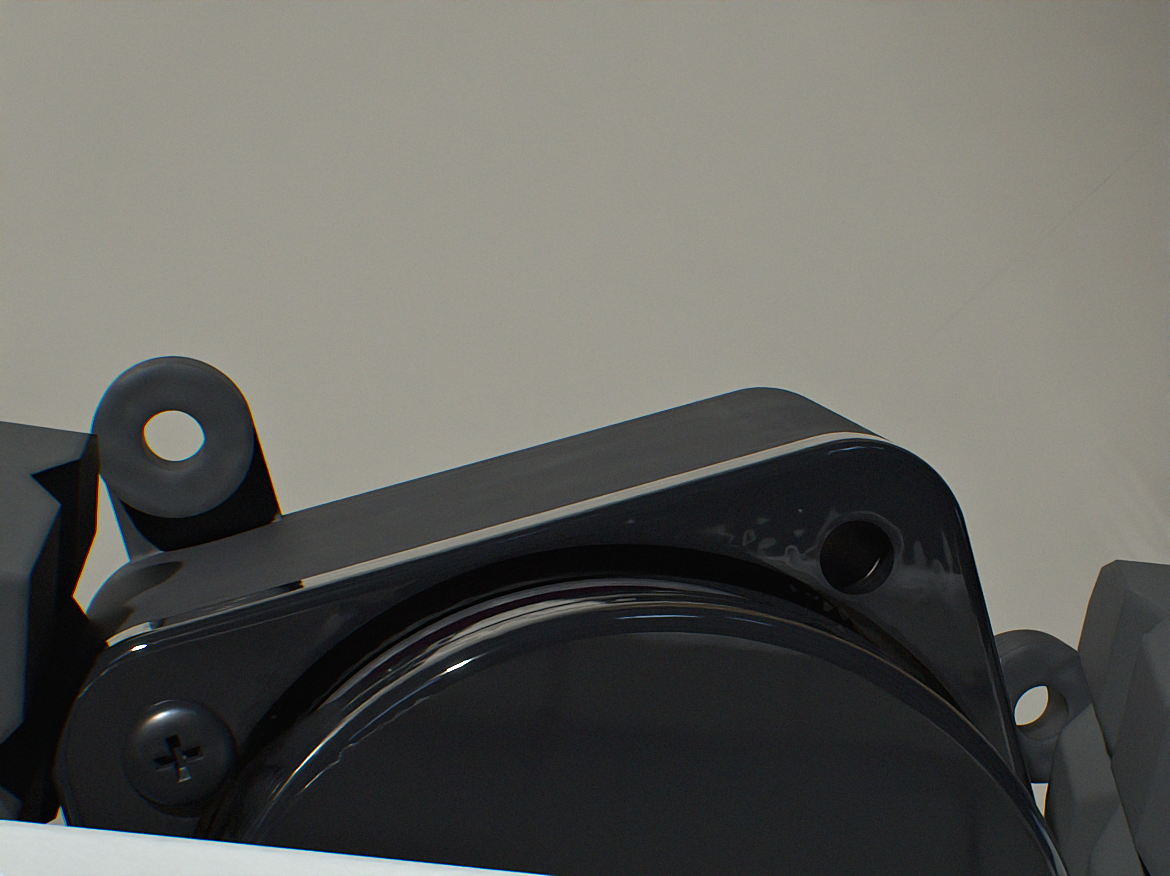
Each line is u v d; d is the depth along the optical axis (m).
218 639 0.119
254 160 0.257
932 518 0.125
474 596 0.123
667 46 0.277
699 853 0.112
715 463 0.126
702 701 0.112
